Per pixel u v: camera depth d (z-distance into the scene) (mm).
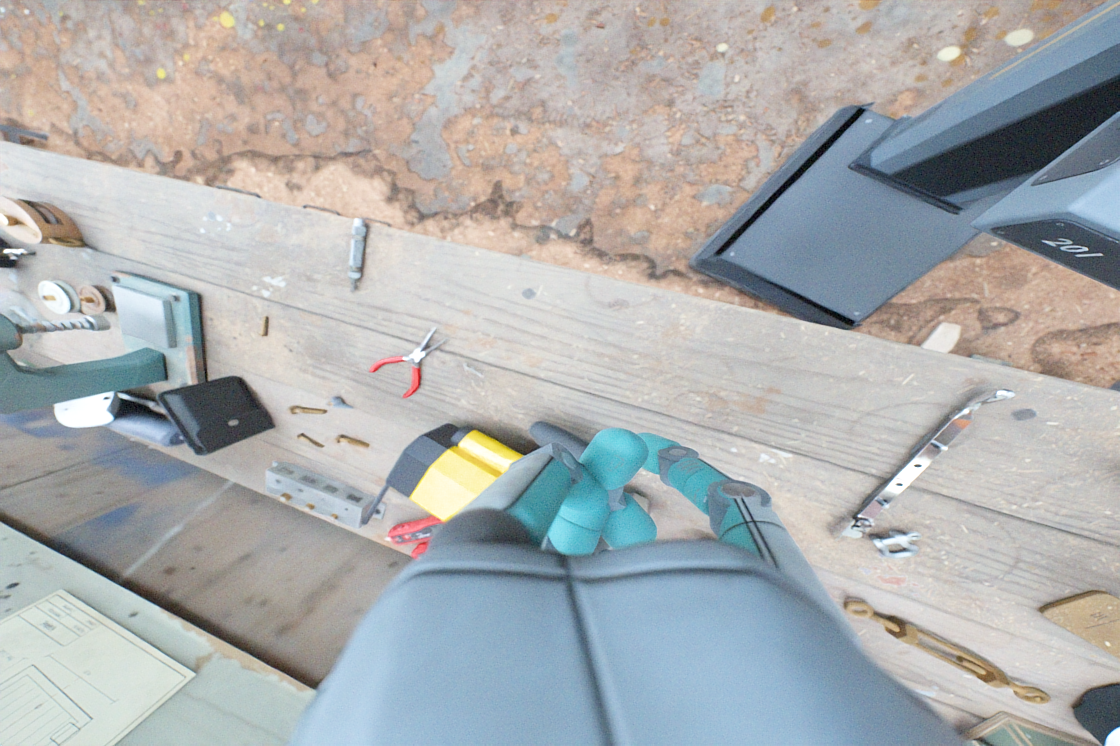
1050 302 909
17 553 513
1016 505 340
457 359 459
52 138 1662
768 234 814
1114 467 309
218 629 491
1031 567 355
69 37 1452
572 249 1187
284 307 510
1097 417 300
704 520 441
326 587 577
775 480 398
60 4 1410
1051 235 259
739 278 900
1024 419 314
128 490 671
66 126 1623
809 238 796
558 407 442
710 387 381
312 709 52
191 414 509
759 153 967
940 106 565
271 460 648
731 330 356
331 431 576
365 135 1253
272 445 634
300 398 569
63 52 1486
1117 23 337
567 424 447
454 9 1047
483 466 407
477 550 51
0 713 366
